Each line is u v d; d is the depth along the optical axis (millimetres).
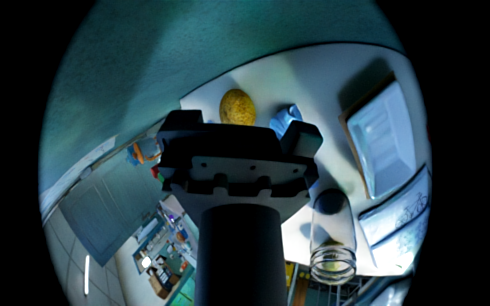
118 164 1281
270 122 189
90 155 225
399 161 79
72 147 85
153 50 60
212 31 70
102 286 1344
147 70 81
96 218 1006
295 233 284
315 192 210
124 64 53
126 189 1410
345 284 1278
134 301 1844
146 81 100
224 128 51
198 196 55
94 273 1330
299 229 271
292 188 57
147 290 2113
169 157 51
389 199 116
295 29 82
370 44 66
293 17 63
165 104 280
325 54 112
